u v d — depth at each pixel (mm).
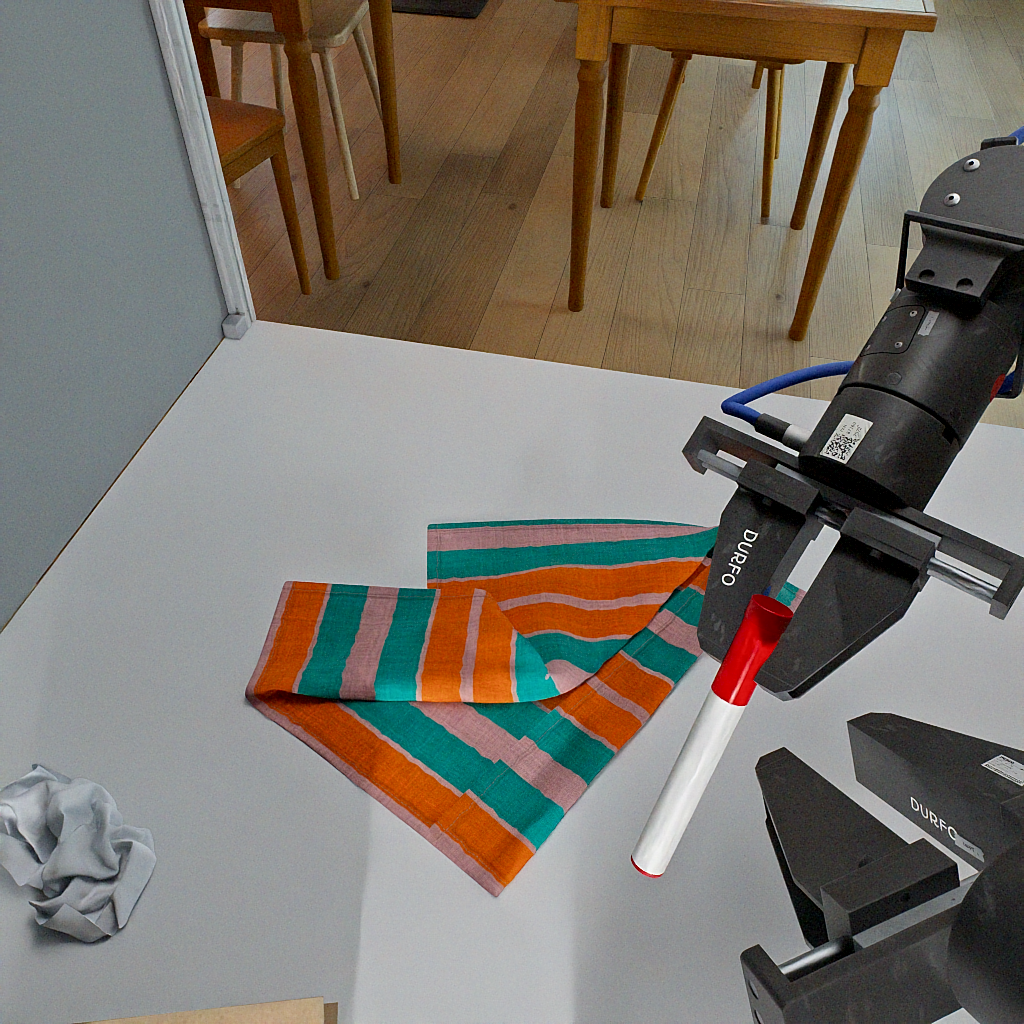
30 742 615
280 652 666
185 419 850
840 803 283
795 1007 218
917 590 381
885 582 366
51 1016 499
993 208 374
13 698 639
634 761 609
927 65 3448
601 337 2196
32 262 648
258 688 630
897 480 368
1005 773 277
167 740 617
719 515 770
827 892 240
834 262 2447
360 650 661
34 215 642
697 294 2332
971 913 223
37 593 704
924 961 227
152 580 714
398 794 590
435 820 578
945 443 373
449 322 2234
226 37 2379
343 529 754
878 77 1732
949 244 378
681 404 873
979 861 274
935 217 379
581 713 632
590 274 2393
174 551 736
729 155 2894
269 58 3433
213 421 848
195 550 737
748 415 425
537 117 3083
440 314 2257
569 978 515
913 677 658
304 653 665
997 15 3853
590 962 521
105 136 704
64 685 646
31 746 613
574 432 843
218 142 1892
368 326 2218
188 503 774
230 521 759
